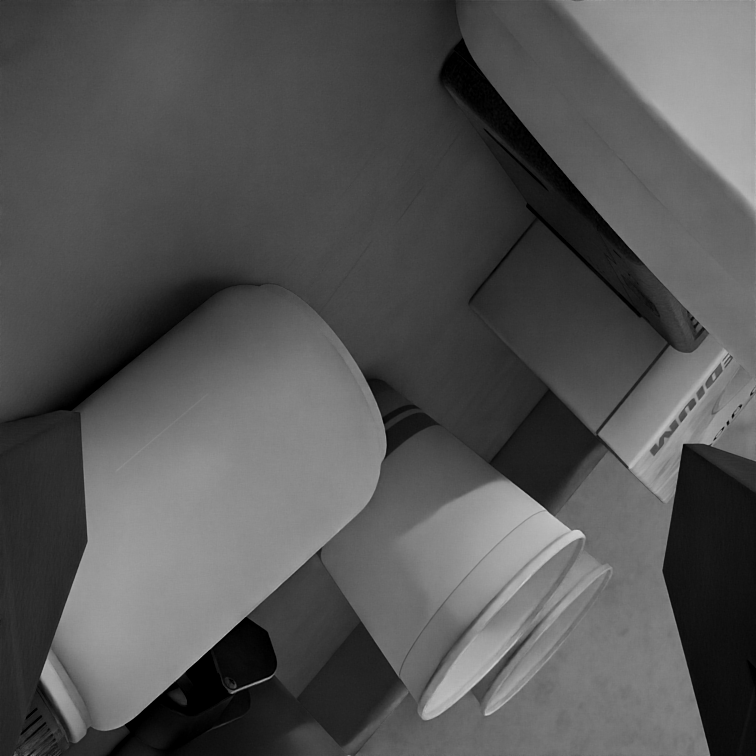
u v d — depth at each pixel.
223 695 0.407
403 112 0.306
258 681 0.420
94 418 0.261
